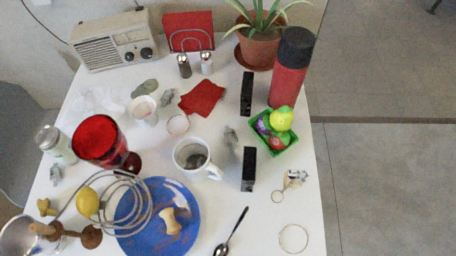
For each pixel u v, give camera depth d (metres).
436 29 1.913
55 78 1.070
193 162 0.574
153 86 0.699
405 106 1.497
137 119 0.570
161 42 0.800
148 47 0.699
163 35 0.819
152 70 0.736
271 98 0.612
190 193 0.525
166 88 0.698
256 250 0.477
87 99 0.691
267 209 0.519
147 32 0.654
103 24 0.639
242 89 0.557
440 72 1.647
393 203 1.185
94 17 0.772
